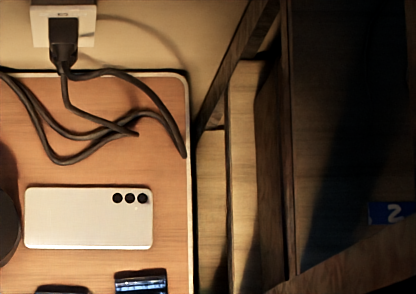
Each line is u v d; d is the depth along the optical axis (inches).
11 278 51.23
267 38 48.28
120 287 50.65
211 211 62.40
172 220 51.57
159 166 51.89
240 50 45.29
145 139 52.05
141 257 51.35
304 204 34.87
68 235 51.16
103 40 48.50
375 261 25.52
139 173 51.85
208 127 62.55
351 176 34.98
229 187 49.51
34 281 51.21
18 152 51.98
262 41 47.32
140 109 52.23
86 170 51.87
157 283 50.67
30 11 42.02
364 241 26.46
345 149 35.09
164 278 50.71
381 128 35.18
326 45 35.52
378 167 35.02
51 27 42.60
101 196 51.39
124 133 49.38
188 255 51.35
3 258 48.29
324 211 34.84
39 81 52.41
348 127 35.18
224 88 50.14
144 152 51.97
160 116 51.87
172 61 51.60
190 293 51.13
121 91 52.34
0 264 49.18
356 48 35.51
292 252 35.58
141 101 52.28
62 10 41.95
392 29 35.59
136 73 52.44
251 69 49.63
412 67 22.94
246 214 48.80
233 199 48.89
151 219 51.25
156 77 52.43
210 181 62.61
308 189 34.93
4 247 48.34
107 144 52.02
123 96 52.31
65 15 42.44
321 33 35.57
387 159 35.05
